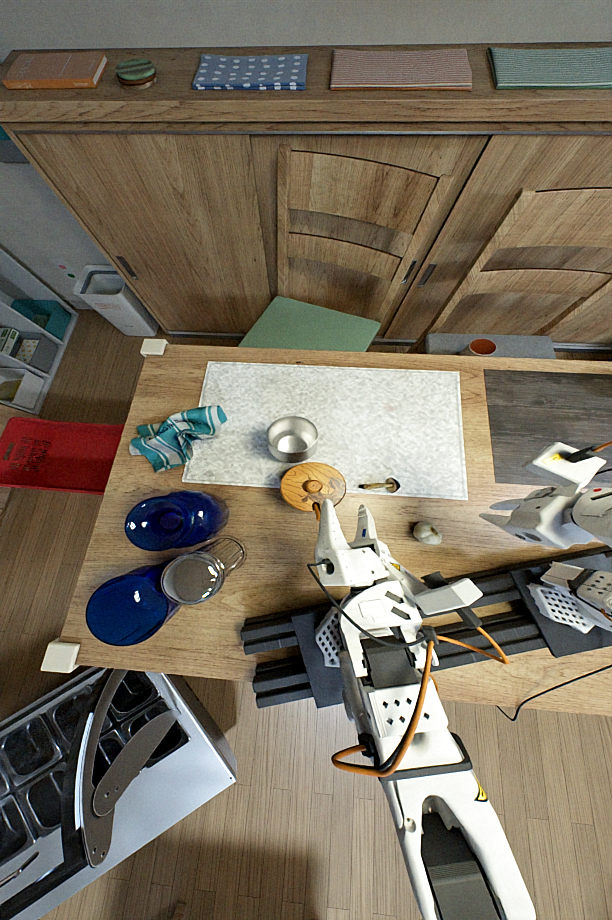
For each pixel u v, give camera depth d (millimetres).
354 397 472
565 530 202
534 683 351
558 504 208
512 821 818
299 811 838
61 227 987
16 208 929
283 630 341
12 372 1235
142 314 1231
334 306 1066
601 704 343
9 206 923
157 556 409
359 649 178
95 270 1137
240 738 894
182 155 607
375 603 189
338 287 969
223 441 455
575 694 347
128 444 463
